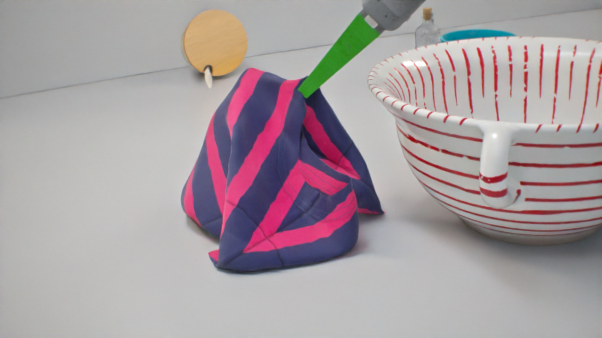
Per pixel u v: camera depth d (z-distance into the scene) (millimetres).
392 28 572
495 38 796
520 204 587
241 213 640
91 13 1253
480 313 559
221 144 694
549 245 649
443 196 637
